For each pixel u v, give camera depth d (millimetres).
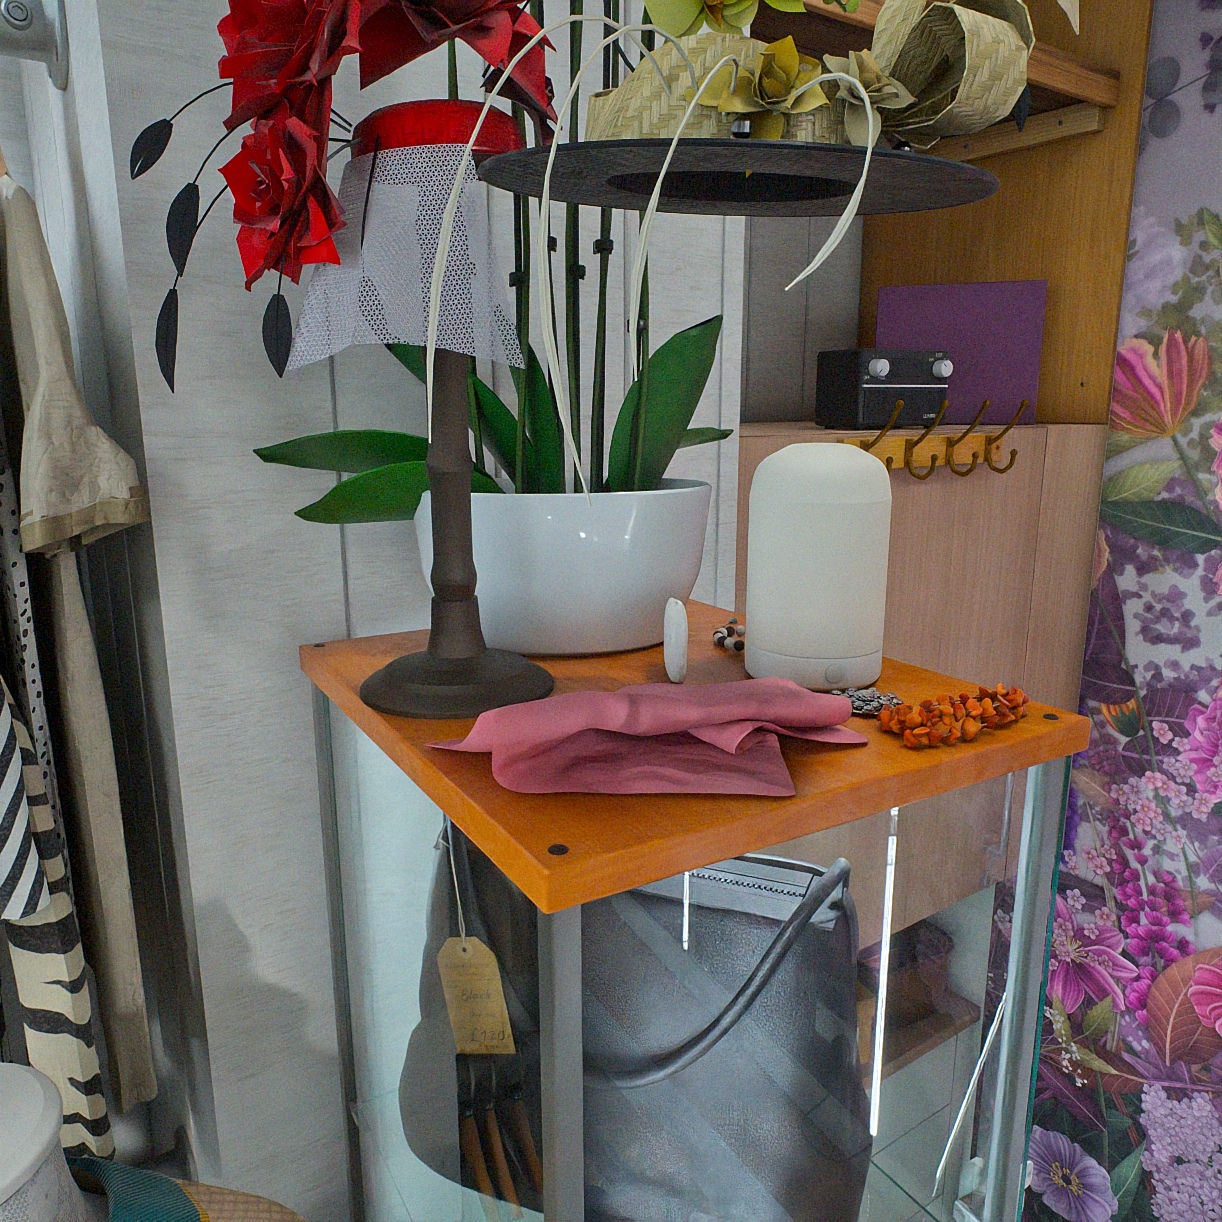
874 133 393
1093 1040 1572
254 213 533
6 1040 676
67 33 717
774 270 1622
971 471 1170
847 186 477
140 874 1002
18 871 582
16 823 578
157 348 567
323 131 505
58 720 819
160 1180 467
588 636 698
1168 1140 1489
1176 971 1446
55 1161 413
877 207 504
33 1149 391
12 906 584
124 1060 707
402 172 508
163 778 790
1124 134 1343
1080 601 1467
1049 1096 1654
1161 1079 1486
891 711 545
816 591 601
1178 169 1304
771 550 612
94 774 666
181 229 543
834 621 604
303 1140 841
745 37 389
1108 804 1500
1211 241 1282
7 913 584
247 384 703
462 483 593
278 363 533
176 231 543
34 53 729
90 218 734
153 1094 718
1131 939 1497
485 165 425
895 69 412
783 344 1664
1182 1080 1459
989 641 1341
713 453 977
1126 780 1471
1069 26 1386
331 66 482
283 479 730
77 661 655
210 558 709
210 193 667
